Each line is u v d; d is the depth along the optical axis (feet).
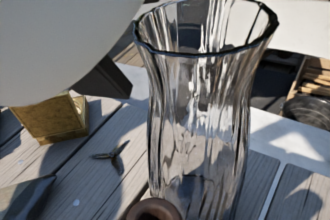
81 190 0.994
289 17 1.897
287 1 1.841
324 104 3.363
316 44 1.887
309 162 1.900
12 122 1.385
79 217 0.914
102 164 1.067
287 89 4.545
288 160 1.943
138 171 1.010
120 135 1.169
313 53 1.937
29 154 1.187
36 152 1.188
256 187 0.876
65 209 0.947
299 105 3.548
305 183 0.855
